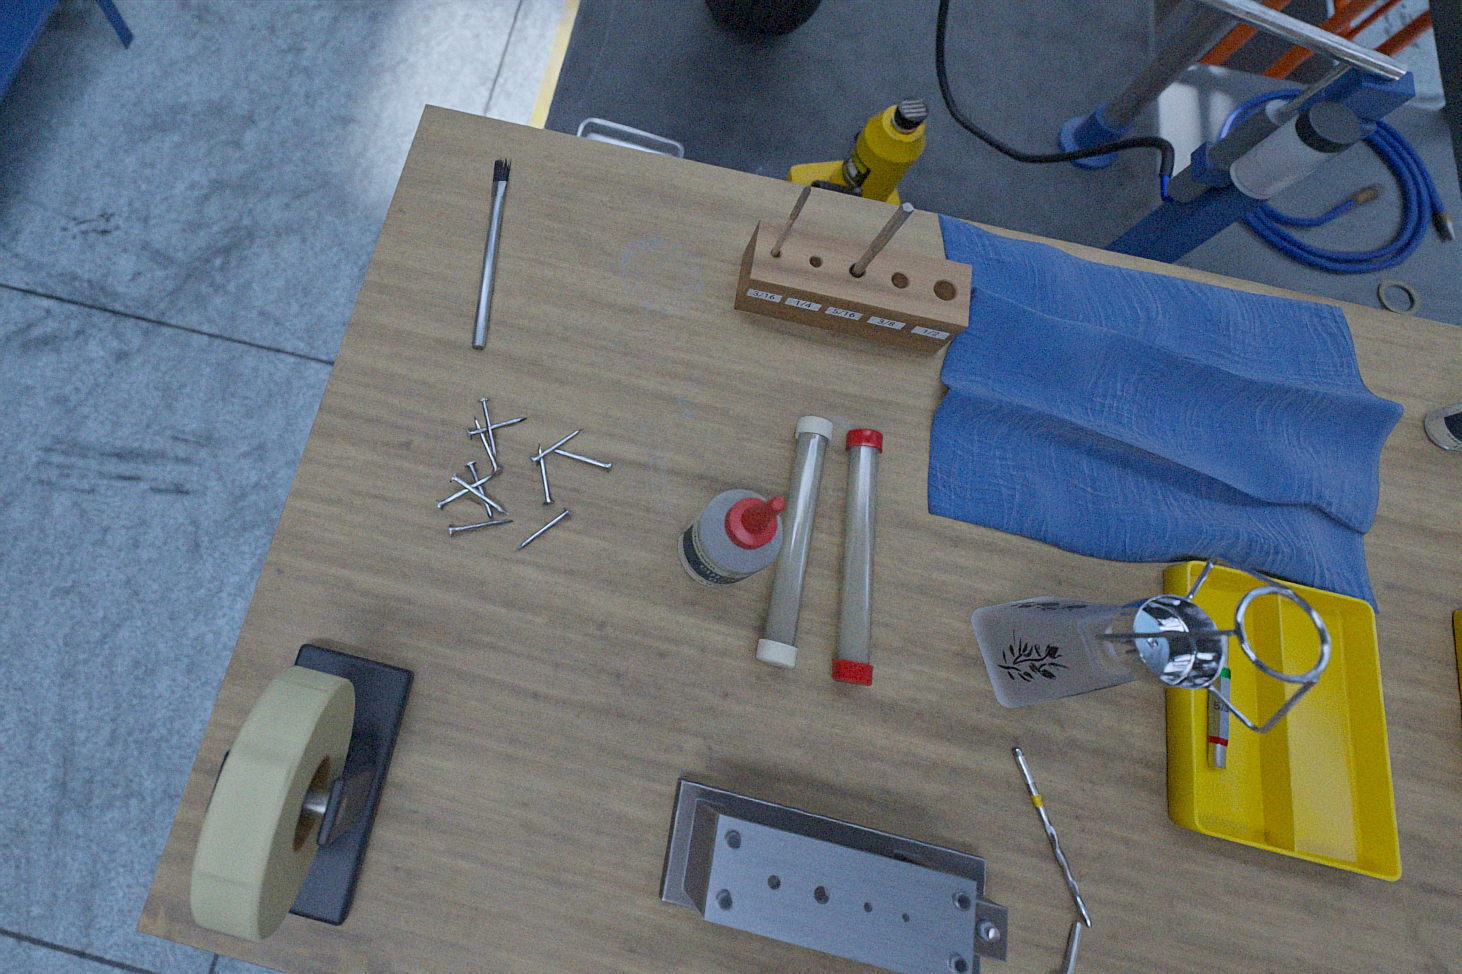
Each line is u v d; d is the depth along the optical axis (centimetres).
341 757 41.4
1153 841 45.2
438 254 56.5
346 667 45.8
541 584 49.2
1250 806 45.7
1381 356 55.5
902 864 38.5
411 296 55.4
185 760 125.4
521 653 47.8
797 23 102.6
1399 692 48.2
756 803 44.3
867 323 53.1
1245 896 44.4
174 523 137.5
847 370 54.3
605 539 50.2
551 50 172.6
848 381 54.0
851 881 38.2
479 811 45.0
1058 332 52.6
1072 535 50.6
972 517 51.0
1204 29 91.4
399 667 46.2
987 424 52.4
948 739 46.8
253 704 46.5
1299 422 53.3
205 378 146.3
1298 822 45.5
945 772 46.2
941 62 100.2
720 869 38.2
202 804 44.8
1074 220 108.9
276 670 47.2
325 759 38.7
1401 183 141.8
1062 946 43.4
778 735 46.6
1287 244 135.8
